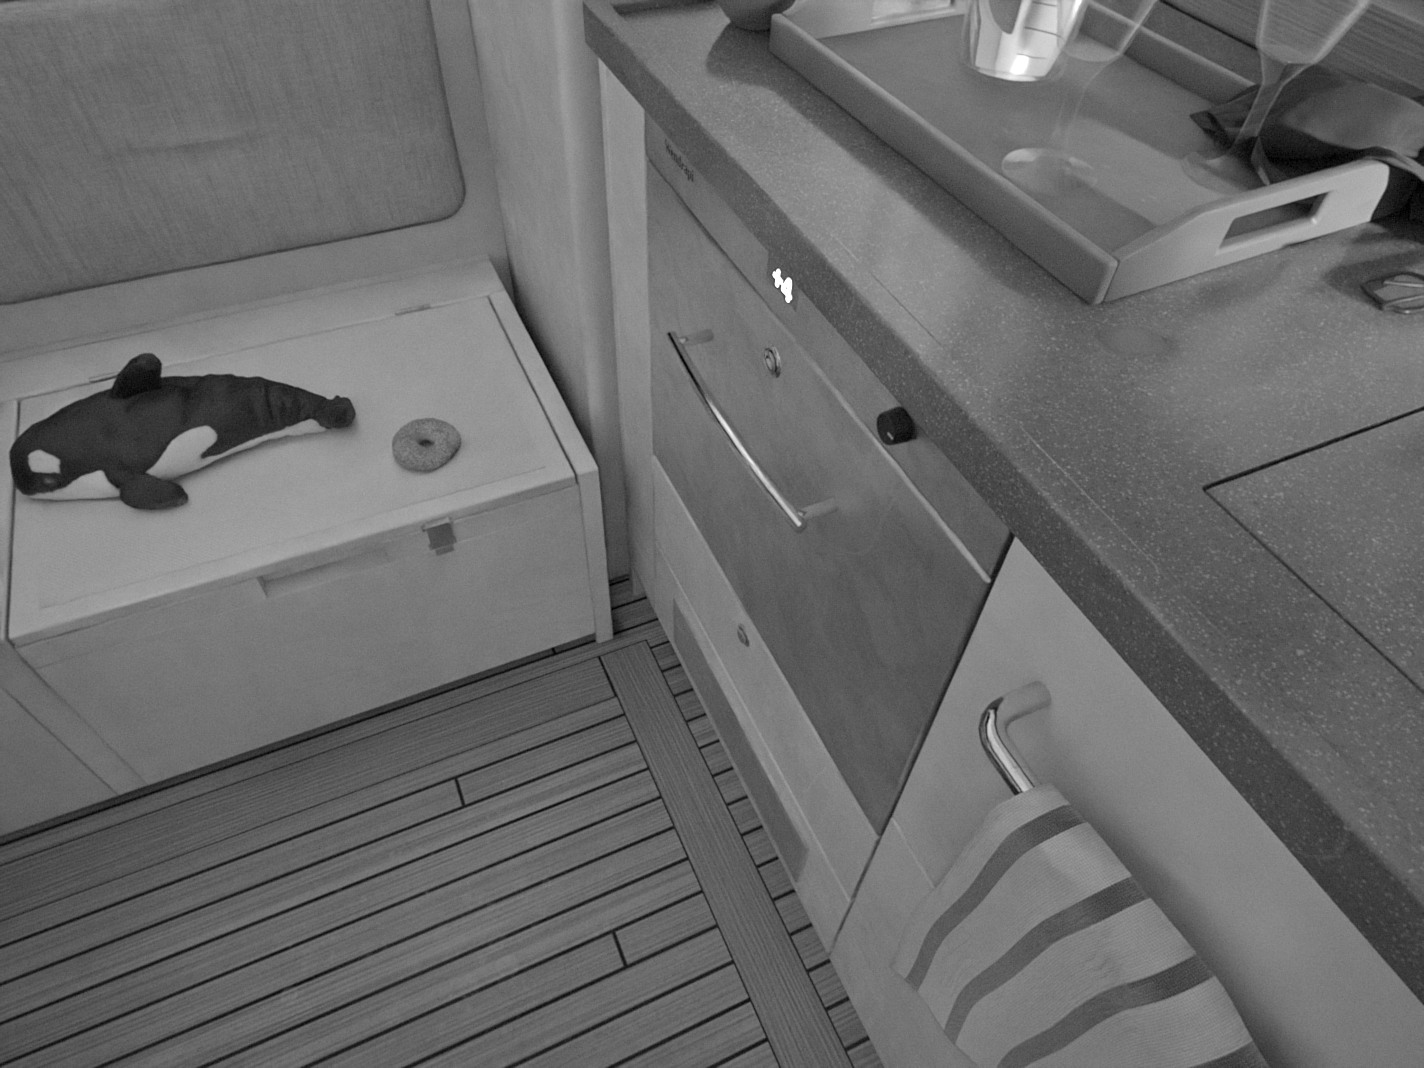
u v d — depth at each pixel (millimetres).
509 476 1187
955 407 502
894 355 543
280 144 1215
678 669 1474
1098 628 447
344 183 1282
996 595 542
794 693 937
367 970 1166
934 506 577
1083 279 573
